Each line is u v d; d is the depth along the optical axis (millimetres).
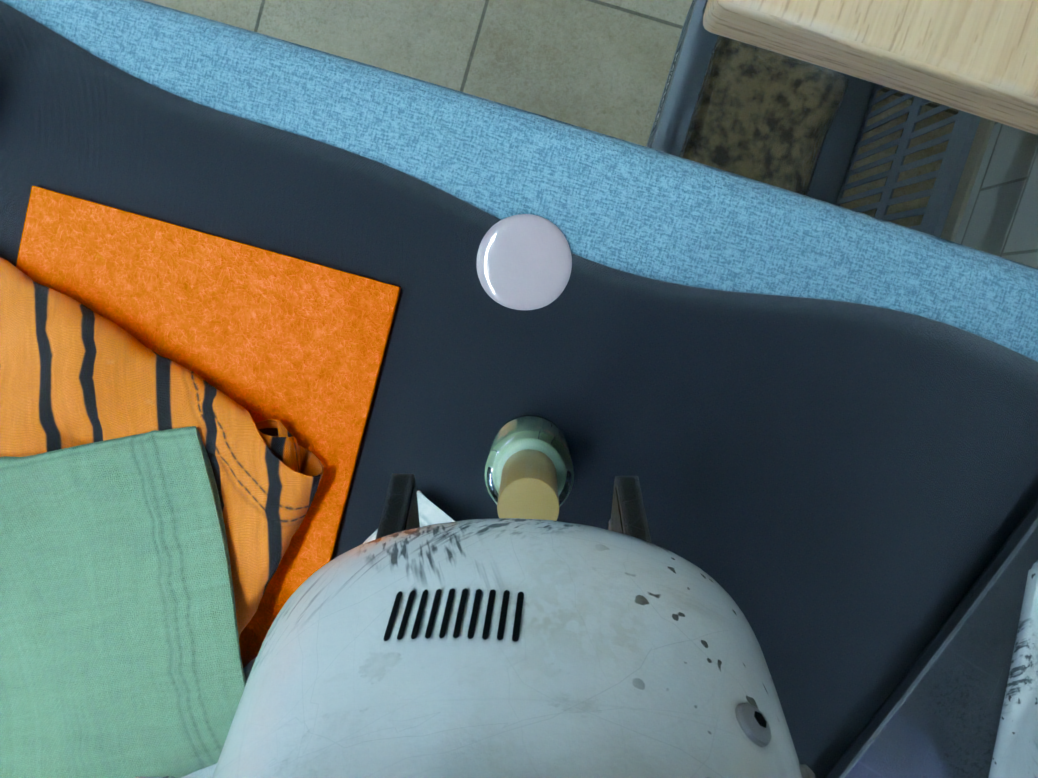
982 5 209
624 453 244
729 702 81
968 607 221
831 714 252
